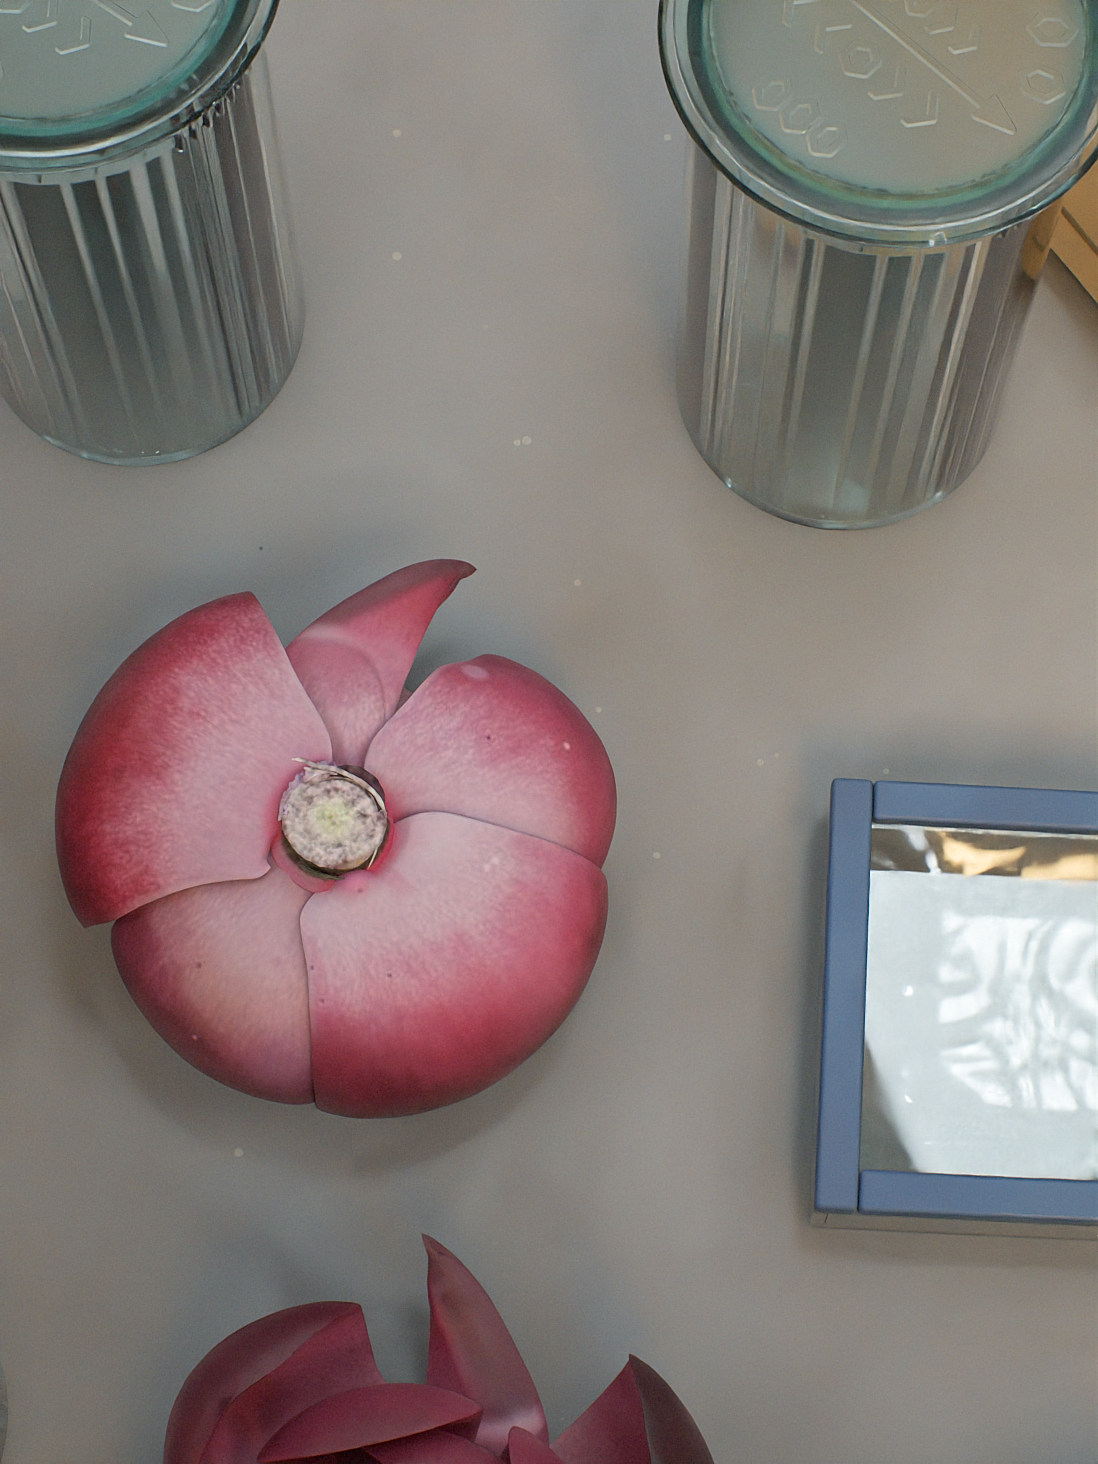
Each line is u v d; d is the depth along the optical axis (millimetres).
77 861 424
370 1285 434
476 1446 400
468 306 473
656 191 477
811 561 461
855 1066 427
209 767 418
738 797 452
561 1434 423
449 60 484
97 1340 432
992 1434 427
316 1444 395
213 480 466
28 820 452
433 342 471
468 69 483
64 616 460
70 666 458
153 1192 438
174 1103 441
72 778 426
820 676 456
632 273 474
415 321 472
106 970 446
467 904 414
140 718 422
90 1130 440
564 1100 440
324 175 479
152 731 420
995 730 454
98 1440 429
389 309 473
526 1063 442
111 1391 430
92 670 458
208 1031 419
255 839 415
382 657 427
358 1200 437
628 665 457
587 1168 438
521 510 464
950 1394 429
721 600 460
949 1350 430
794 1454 427
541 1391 430
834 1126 425
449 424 468
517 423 467
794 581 460
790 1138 439
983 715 455
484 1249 435
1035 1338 431
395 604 431
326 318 472
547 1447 401
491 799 420
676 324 471
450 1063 418
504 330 471
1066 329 470
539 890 418
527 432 467
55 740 455
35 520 464
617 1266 434
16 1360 432
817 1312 432
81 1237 436
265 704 420
